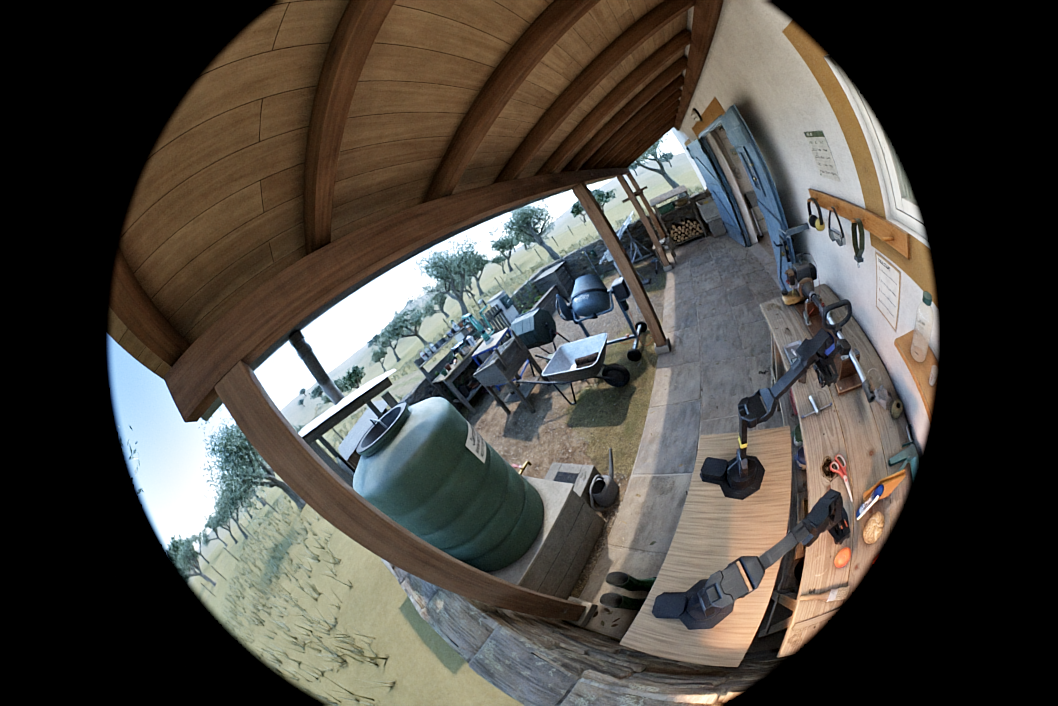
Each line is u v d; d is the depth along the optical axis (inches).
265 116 7.32
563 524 50.07
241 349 15.41
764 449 27.46
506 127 38.85
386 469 34.17
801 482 24.45
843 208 14.95
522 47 18.61
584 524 54.91
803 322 34.08
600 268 266.97
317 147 13.40
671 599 17.48
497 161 49.56
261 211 14.68
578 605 35.92
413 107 20.65
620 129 84.55
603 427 97.55
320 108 10.57
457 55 16.44
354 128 17.19
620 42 24.02
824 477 13.66
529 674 11.57
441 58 15.69
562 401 130.42
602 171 119.15
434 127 26.73
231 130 5.20
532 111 38.54
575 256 286.45
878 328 12.59
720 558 19.19
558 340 200.18
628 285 102.27
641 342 124.34
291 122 10.25
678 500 53.02
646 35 20.45
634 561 45.17
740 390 65.95
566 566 46.91
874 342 14.24
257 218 14.74
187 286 9.17
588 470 73.37
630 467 73.62
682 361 97.76
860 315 18.83
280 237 19.85
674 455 66.29
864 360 15.82
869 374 13.74
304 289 21.92
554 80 31.56
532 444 114.50
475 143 31.97
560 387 142.78
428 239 37.74
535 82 29.67
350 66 8.35
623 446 83.11
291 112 9.36
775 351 45.19
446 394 185.81
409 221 33.75
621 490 68.09
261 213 14.85
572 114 49.47
